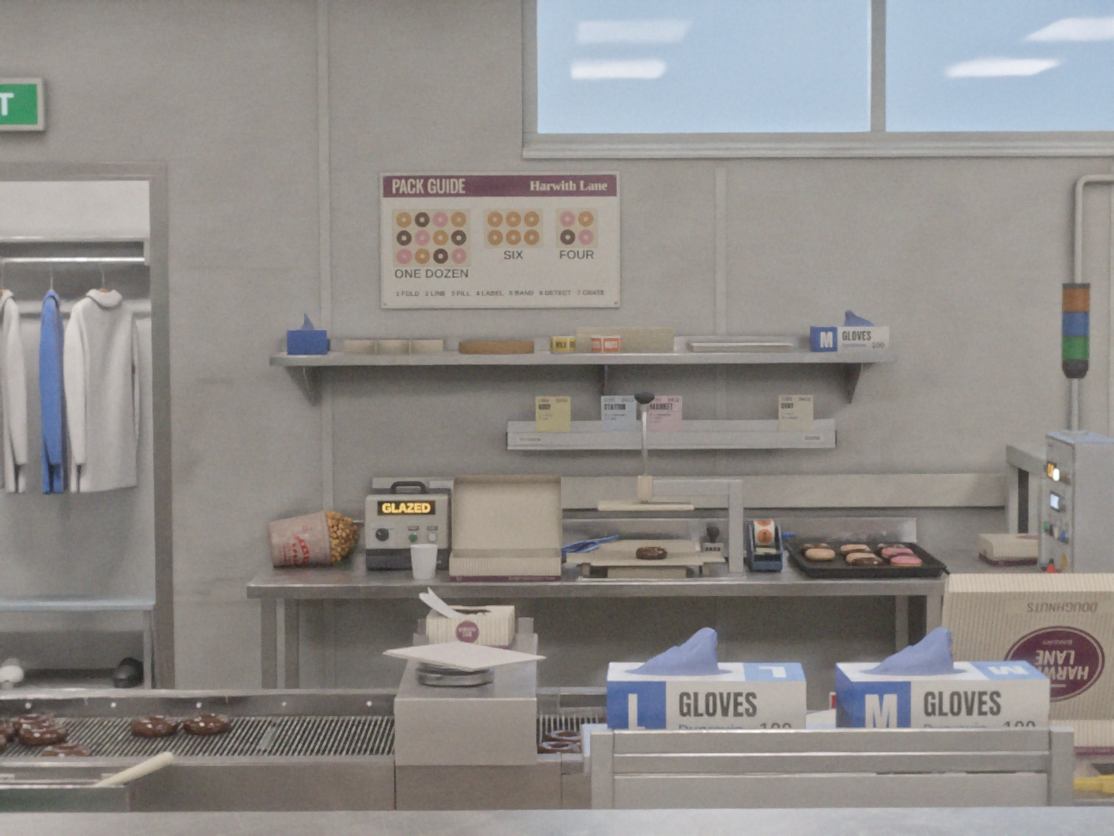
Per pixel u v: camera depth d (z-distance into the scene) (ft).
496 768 14.162
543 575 23.008
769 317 25.355
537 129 25.315
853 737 8.904
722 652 25.576
